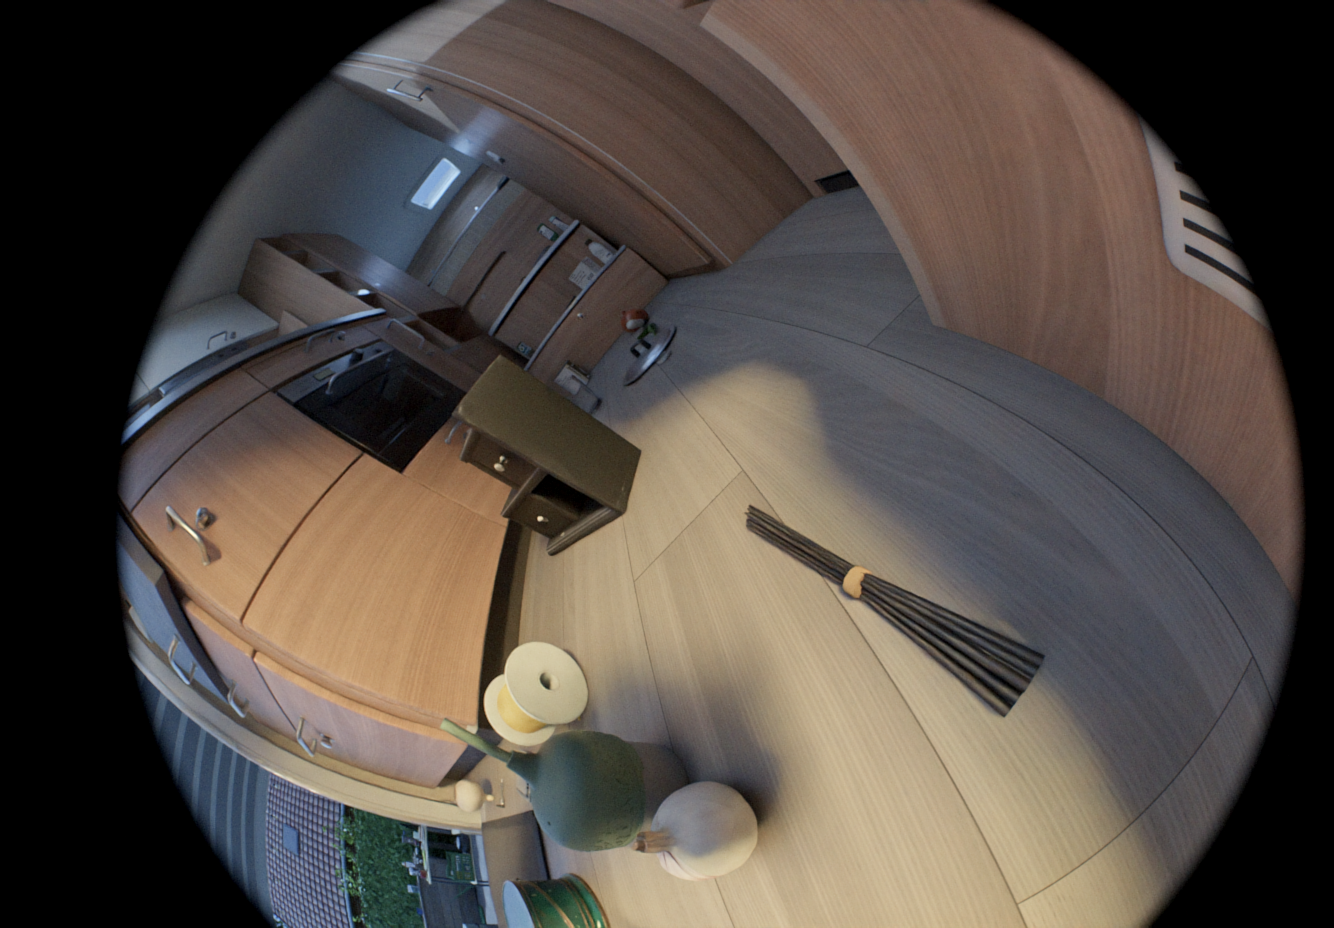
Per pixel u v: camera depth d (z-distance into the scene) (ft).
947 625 0.389
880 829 0.330
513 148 1.444
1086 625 0.257
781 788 0.472
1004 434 0.448
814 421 0.814
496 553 1.817
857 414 0.722
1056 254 0.195
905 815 0.320
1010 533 0.396
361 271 2.064
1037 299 0.300
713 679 0.691
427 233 4.622
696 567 0.891
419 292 3.145
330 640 0.701
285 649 0.491
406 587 1.176
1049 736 0.235
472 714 1.055
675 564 0.960
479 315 4.423
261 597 0.467
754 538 0.791
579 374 3.758
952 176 0.230
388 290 2.445
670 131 1.283
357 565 0.992
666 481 1.208
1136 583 0.206
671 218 1.836
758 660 0.638
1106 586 0.247
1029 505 0.383
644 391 1.912
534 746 1.113
